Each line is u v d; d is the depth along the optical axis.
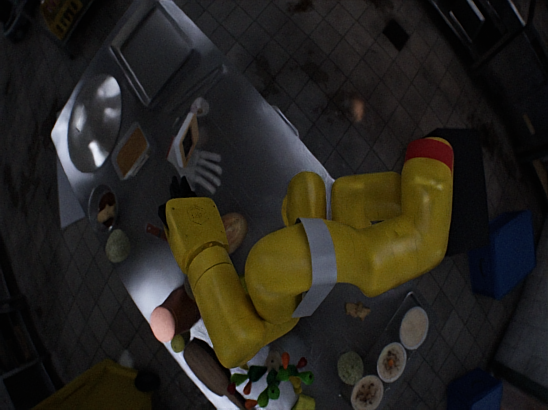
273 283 0.287
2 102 1.735
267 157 0.893
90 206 0.816
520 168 1.769
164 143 0.891
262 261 0.298
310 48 1.792
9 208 1.648
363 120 1.758
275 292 0.286
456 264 1.693
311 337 0.850
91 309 1.615
